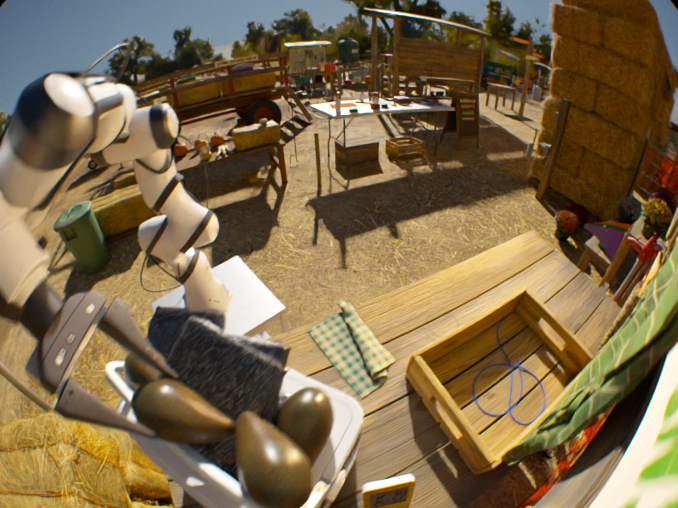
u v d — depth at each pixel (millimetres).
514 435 491
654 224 1069
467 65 5719
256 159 3914
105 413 165
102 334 1669
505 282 863
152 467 898
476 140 4571
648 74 1131
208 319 372
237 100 4126
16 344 1442
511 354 651
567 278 858
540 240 1029
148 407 210
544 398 542
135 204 2454
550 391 553
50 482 345
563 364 602
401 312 797
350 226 2565
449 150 4079
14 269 118
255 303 985
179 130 5162
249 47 22309
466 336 669
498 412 540
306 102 7058
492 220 2619
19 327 1592
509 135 5057
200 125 6074
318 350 714
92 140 191
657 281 231
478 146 4191
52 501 299
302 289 2013
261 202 2951
